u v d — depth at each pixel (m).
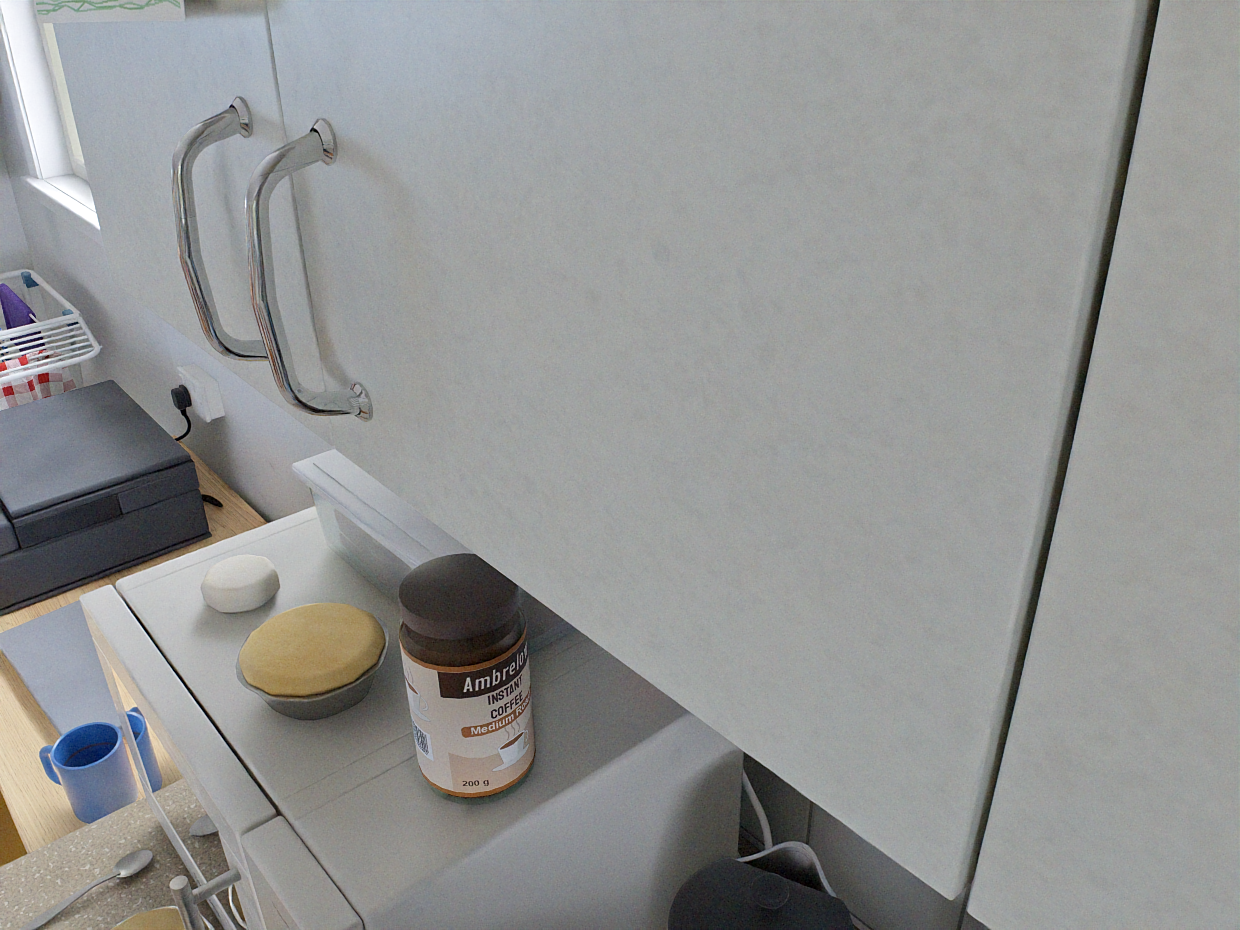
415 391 0.471
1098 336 0.216
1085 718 0.249
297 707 0.728
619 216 0.322
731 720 0.365
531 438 0.406
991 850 0.288
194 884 0.941
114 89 0.673
